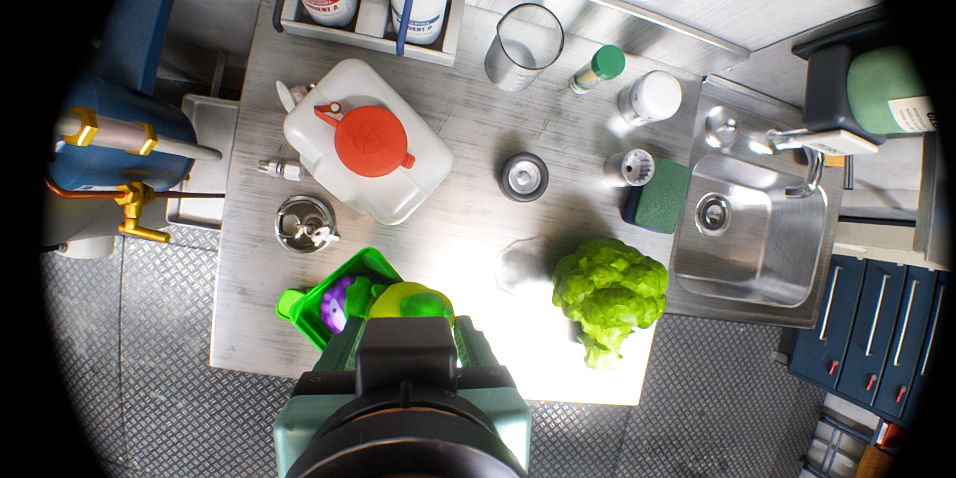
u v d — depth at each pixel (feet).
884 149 2.174
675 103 1.566
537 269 1.729
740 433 5.815
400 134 0.980
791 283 2.399
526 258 1.716
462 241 1.652
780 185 2.383
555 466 5.190
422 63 1.548
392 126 0.971
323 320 0.927
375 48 1.480
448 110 1.587
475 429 0.318
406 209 1.075
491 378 0.493
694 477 5.720
